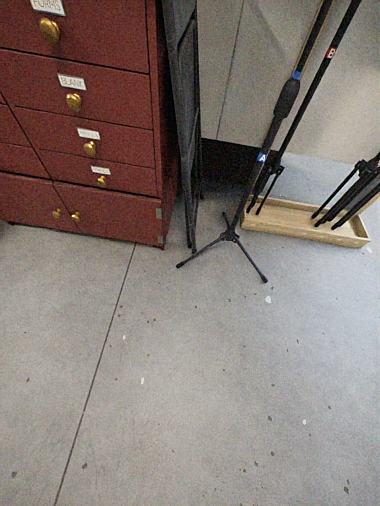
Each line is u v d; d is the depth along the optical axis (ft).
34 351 2.393
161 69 1.465
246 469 2.048
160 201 2.325
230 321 2.804
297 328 2.846
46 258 3.018
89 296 2.790
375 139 2.806
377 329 2.955
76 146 1.921
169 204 3.129
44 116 1.724
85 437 2.053
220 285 3.071
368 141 2.839
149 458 2.020
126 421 2.148
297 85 1.427
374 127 2.689
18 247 3.066
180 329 2.684
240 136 3.009
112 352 2.467
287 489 2.002
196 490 1.938
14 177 2.296
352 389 2.517
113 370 2.373
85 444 2.026
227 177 4.079
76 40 1.293
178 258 3.242
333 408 2.393
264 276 3.099
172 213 3.723
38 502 1.804
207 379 2.419
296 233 3.610
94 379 2.310
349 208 3.912
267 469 2.063
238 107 2.704
